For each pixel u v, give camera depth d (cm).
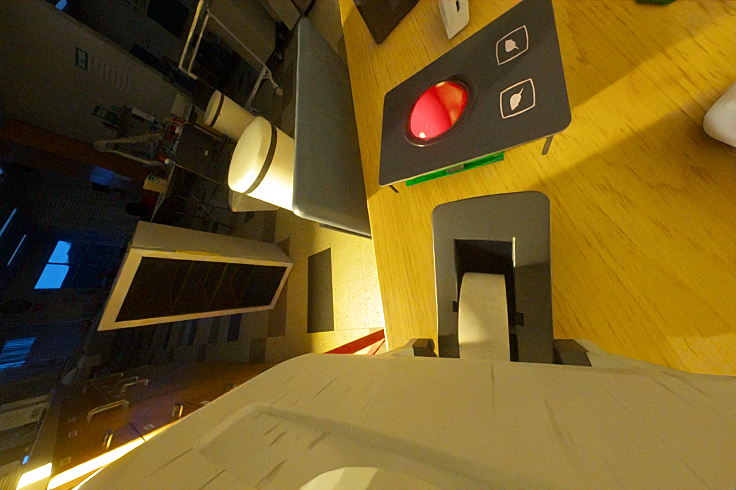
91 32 313.0
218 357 207.9
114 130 433.8
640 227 10.0
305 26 31.2
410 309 16.1
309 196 20.7
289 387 6.6
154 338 409.3
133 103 403.7
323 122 26.7
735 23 9.7
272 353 151.5
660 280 9.3
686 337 8.6
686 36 10.6
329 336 119.4
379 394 5.1
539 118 10.0
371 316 104.0
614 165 11.0
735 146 8.6
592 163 11.5
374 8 24.1
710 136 9.4
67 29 304.1
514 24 11.9
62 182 559.4
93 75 356.8
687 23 10.7
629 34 11.9
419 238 17.1
